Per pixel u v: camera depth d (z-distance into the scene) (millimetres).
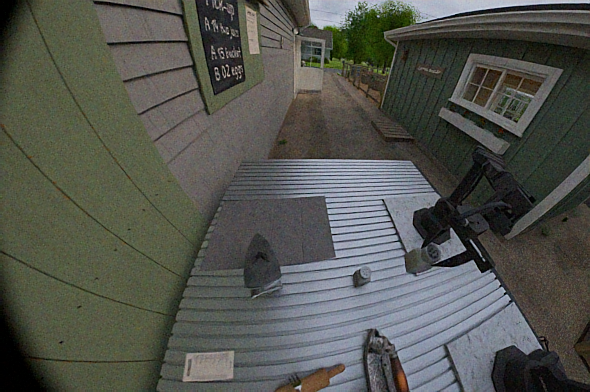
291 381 254
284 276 493
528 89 3550
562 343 786
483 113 1964
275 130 2614
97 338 154
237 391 239
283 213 693
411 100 3688
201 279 419
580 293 1137
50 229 125
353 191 880
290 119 3690
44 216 117
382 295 491
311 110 4410
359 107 5393
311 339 367
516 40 1380
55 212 137
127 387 164
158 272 379
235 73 1025
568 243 1778
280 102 2901
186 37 526
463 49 2152
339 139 3212
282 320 399
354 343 373
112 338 185
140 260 323
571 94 981
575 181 995
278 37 2259
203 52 649
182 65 542
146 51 363
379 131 3703
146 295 316
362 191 896
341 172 992
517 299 1157
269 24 1714
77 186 182
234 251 520
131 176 321
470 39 1994
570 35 760
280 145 2712
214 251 500
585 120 902
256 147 1673
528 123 1399
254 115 1591
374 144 3278
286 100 3547
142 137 354
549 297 1145
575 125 985
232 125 1120
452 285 533
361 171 1036
